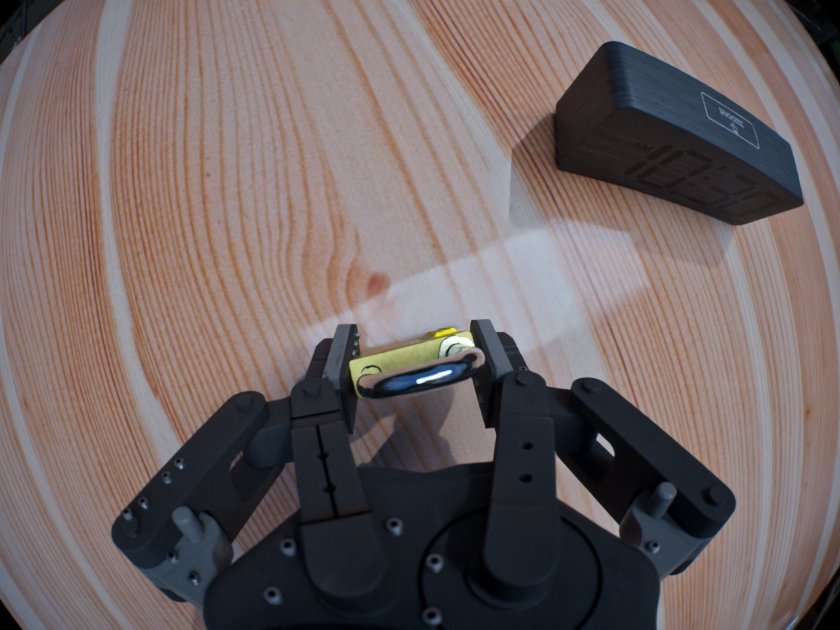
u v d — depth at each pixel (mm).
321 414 92
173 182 167
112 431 156
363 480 75
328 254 172
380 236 174
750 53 220
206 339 165
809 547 201
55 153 158
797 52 248
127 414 158
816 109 235
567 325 180
